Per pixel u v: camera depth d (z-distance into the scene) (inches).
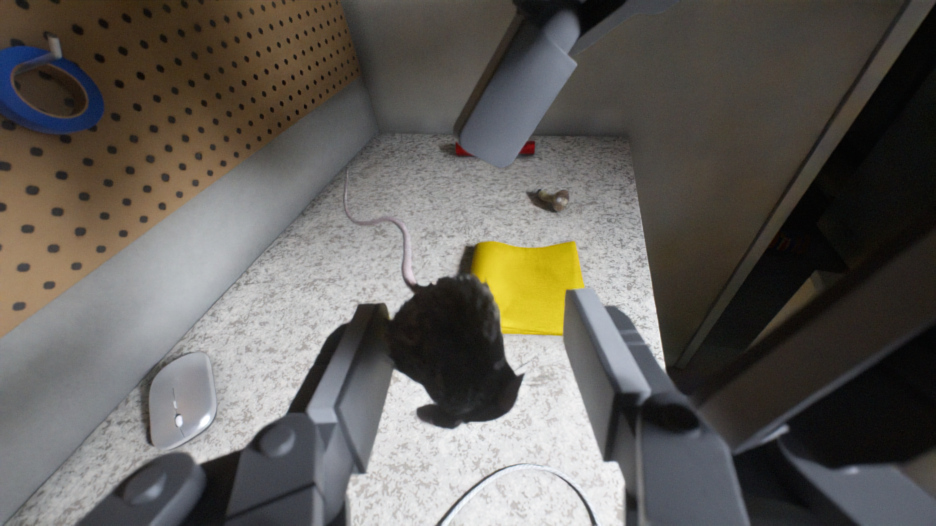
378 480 12.05
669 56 24.24
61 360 13.34
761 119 25.57
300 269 20.35
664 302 41.17
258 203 21.33
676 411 2.20
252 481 2.10
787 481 1.98
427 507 11.35
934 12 54.54
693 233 33.67
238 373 15.70
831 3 20.54
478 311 3.07
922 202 48.01
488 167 26.63
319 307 18.07
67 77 11.52
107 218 13.59
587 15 3.80
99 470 13.24
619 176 23.99
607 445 2.78
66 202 12.42
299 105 22.62
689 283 38.19
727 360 49.78
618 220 20.67
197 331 17.72
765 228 31.52
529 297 16.61
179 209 16.94
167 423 13.40
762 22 21.85
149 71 14.45
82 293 13.75
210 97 17.00
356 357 3.03
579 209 21.80
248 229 20.82
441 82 29.33
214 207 18.64
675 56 24.16
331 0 24.55
